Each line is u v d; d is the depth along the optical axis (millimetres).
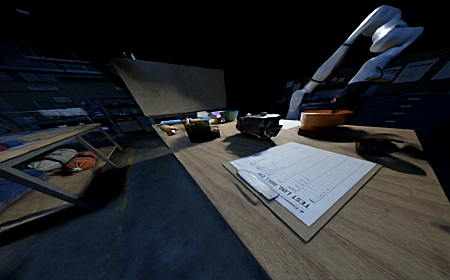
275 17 4679
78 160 1242
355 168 234
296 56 6743
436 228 127
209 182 231
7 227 657
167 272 532
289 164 267
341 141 381
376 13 445
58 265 588
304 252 116
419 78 1434
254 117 398
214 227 711
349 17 4784
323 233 131
